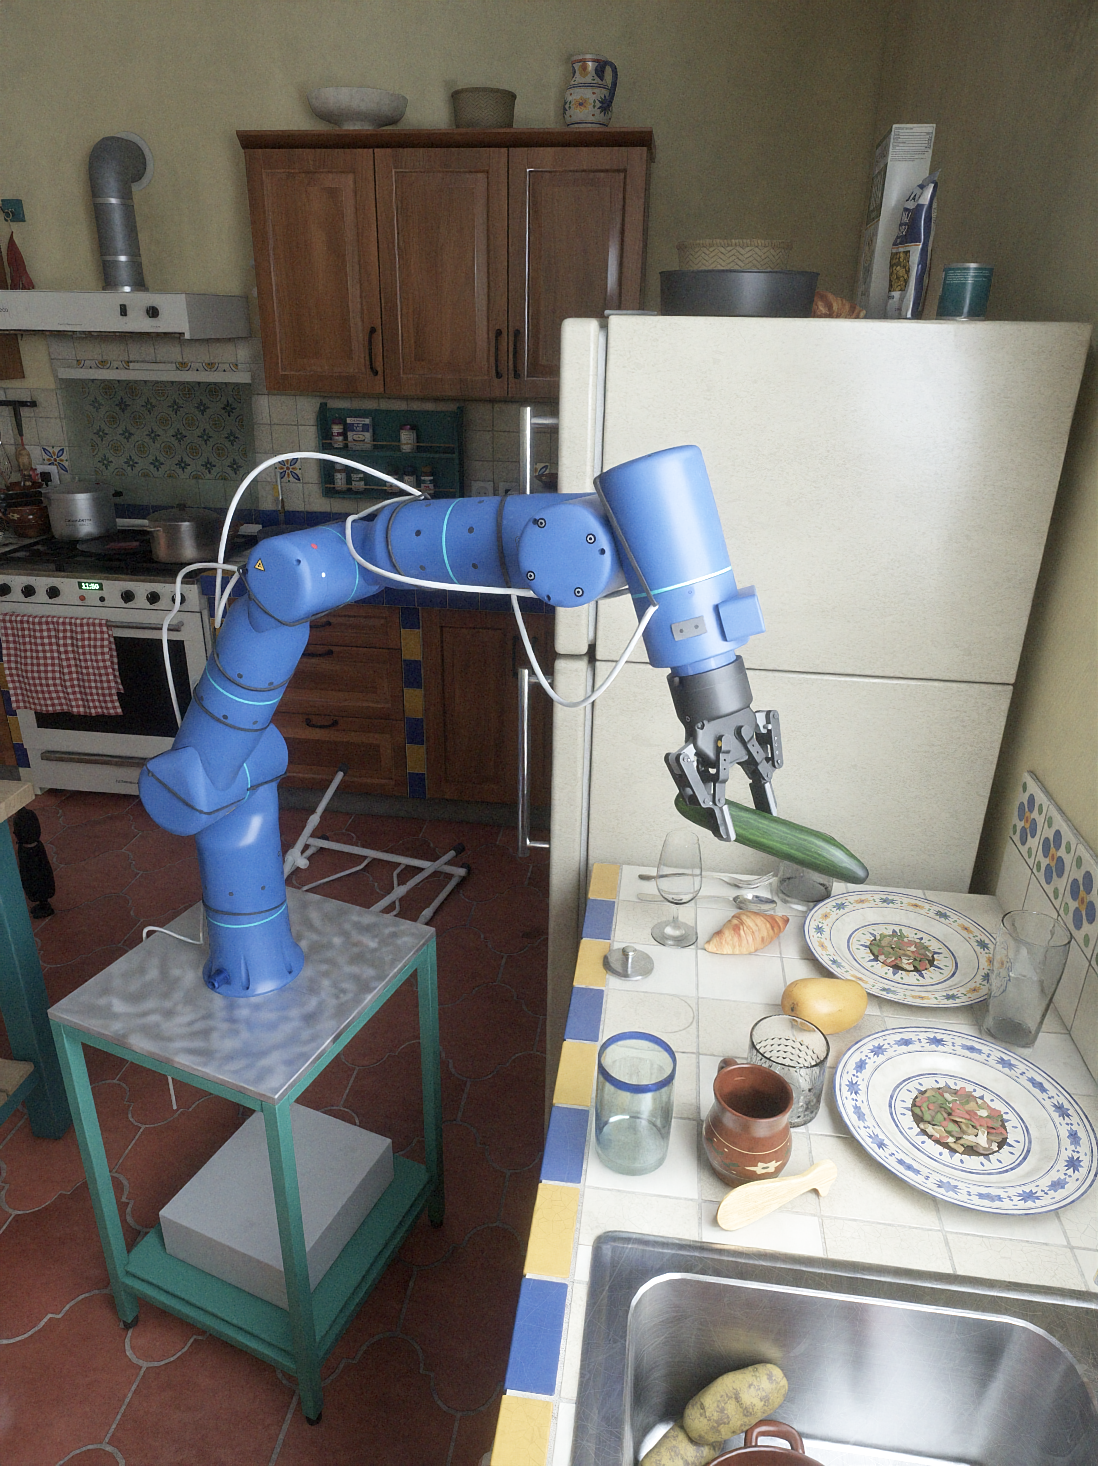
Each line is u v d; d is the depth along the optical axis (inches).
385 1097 89.30
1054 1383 32.28
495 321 119.08
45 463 147.70
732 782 59.07
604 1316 32.66
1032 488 50.24
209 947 60.02
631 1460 33.59
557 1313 32.84
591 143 110.66
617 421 51.78
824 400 49.97
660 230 124.26
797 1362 34.74
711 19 114.88
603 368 51.28
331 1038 55.93
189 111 126.40
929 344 48.30
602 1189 37.61
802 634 54.90
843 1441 35.67
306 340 123.10
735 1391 34.07
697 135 119.65
